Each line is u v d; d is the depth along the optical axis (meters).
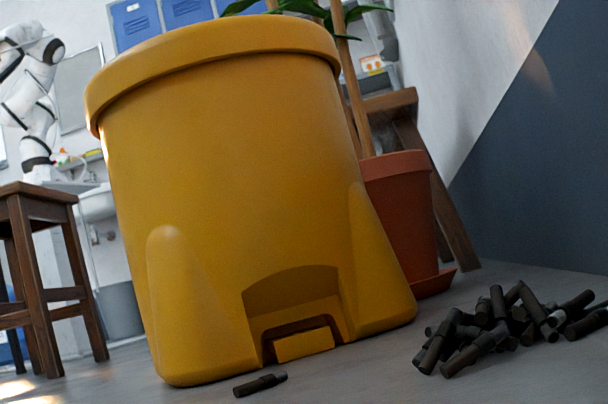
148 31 3.332
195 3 3.295
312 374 0.572
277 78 0.739
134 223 0.754
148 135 0.729
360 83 3.305
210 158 0.706
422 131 2.909
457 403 0.331
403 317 0.739
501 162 1.121
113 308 3.412
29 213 1.427
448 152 2.013
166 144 0.718
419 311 0.872
